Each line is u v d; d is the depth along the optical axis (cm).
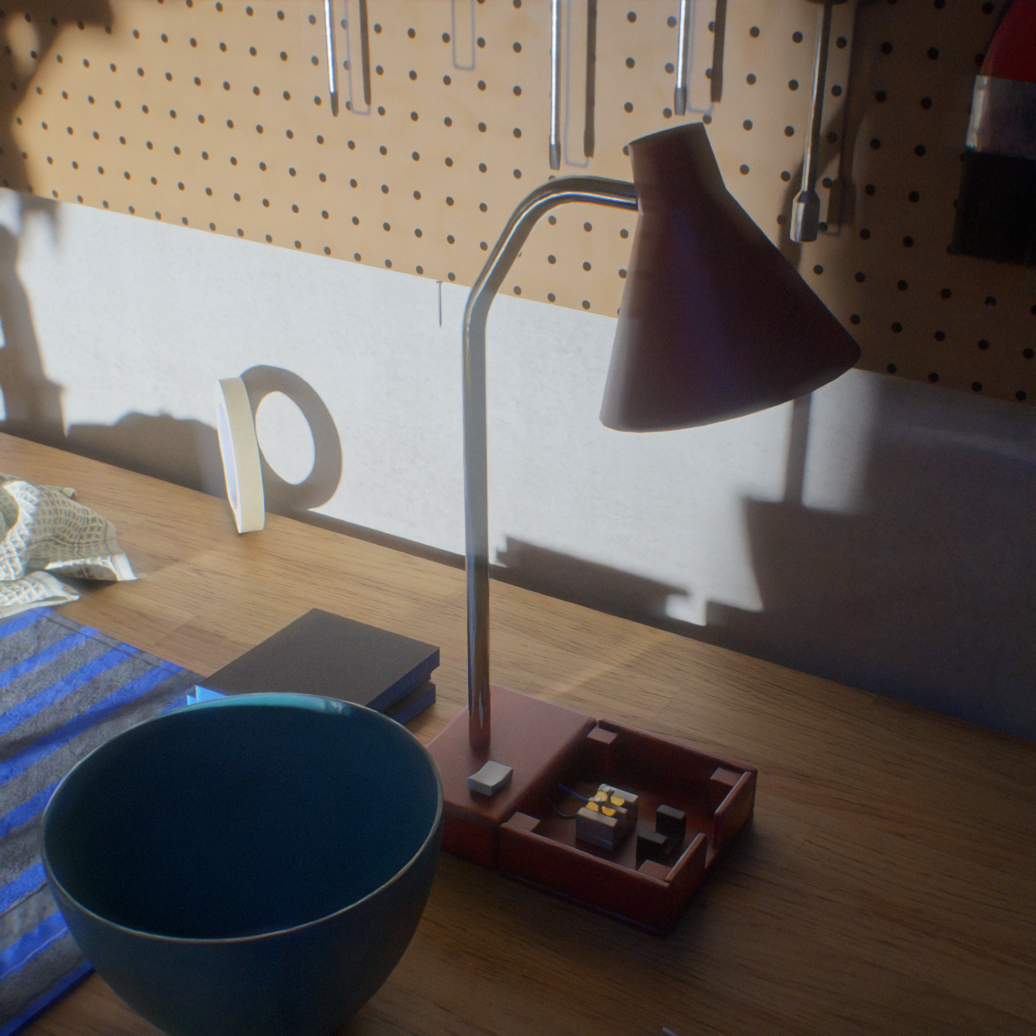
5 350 131.9
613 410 69.7
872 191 86.6
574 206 96.2
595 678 102.6
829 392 96.1
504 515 113.2
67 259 123.4
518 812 85.2
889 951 81.1
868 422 95.7
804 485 99.9
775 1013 77.2
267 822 81.1
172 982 65.2
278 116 104.1
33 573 110.2
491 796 85.9
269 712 79.4
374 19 97.2
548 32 91.8
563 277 98.9
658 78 89.7
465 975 79.0
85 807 74.5
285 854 81.2
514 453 110.2
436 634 106.9
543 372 105.9
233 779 80.3
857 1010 77.4
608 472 107.0
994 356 87.4
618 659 104.6
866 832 89.4
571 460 108.0
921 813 91.0
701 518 104.9
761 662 104.6
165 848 78.8
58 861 71.2
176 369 122.9
